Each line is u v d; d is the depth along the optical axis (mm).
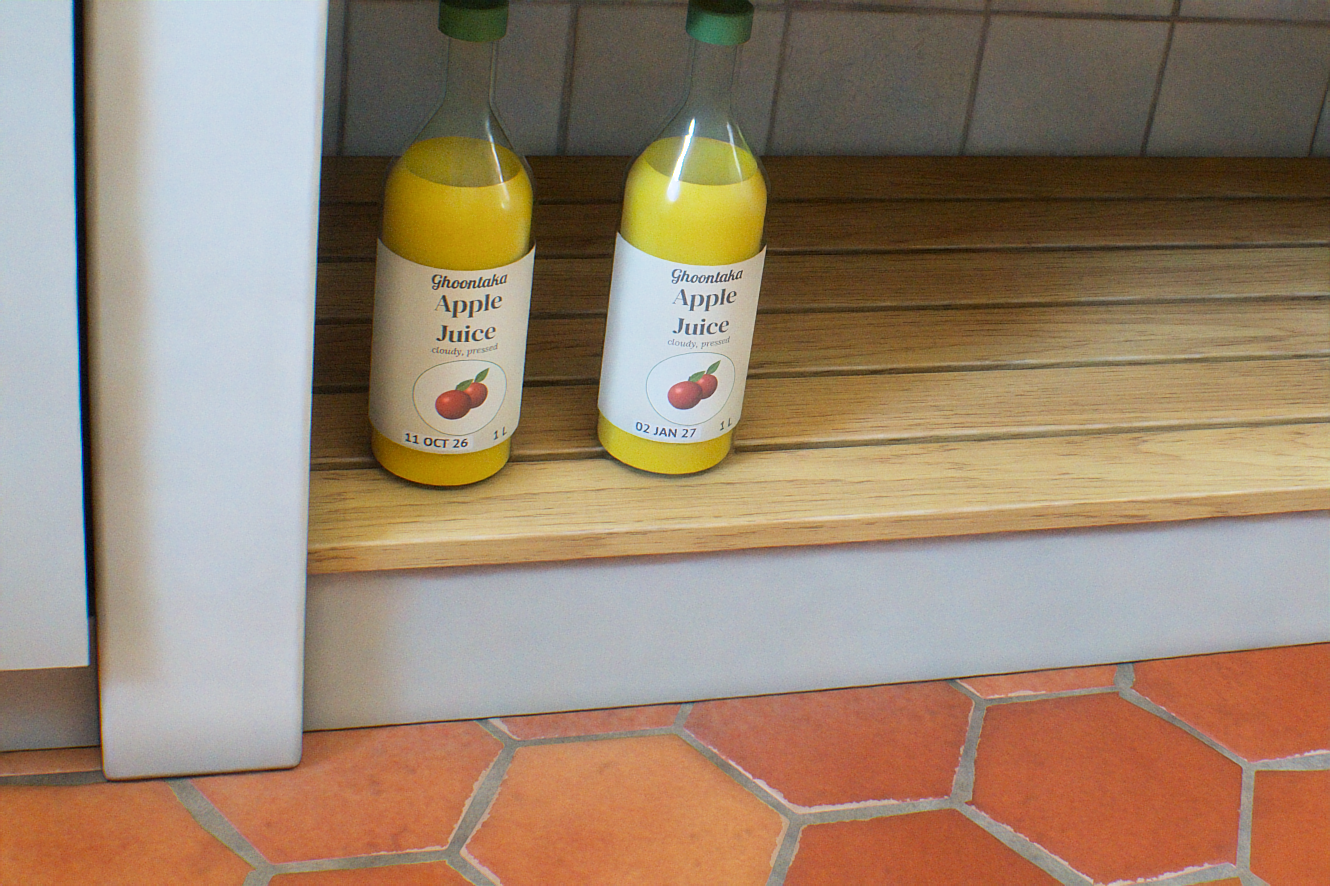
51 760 1046
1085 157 1593
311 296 939
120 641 996
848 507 1128
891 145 1558
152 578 985
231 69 874
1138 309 1384
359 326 1217
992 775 1150
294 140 899
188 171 890
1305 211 1566
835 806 1110
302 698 1052
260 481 977
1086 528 1193
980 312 1347
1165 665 1262
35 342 887
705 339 1084
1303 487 1216
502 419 1079
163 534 975
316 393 1158
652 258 1063
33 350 889
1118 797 1148
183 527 976
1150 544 1214
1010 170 1551
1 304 874
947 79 1545
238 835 1024
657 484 1120
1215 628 1266
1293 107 1654
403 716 1110
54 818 1011
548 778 1095
